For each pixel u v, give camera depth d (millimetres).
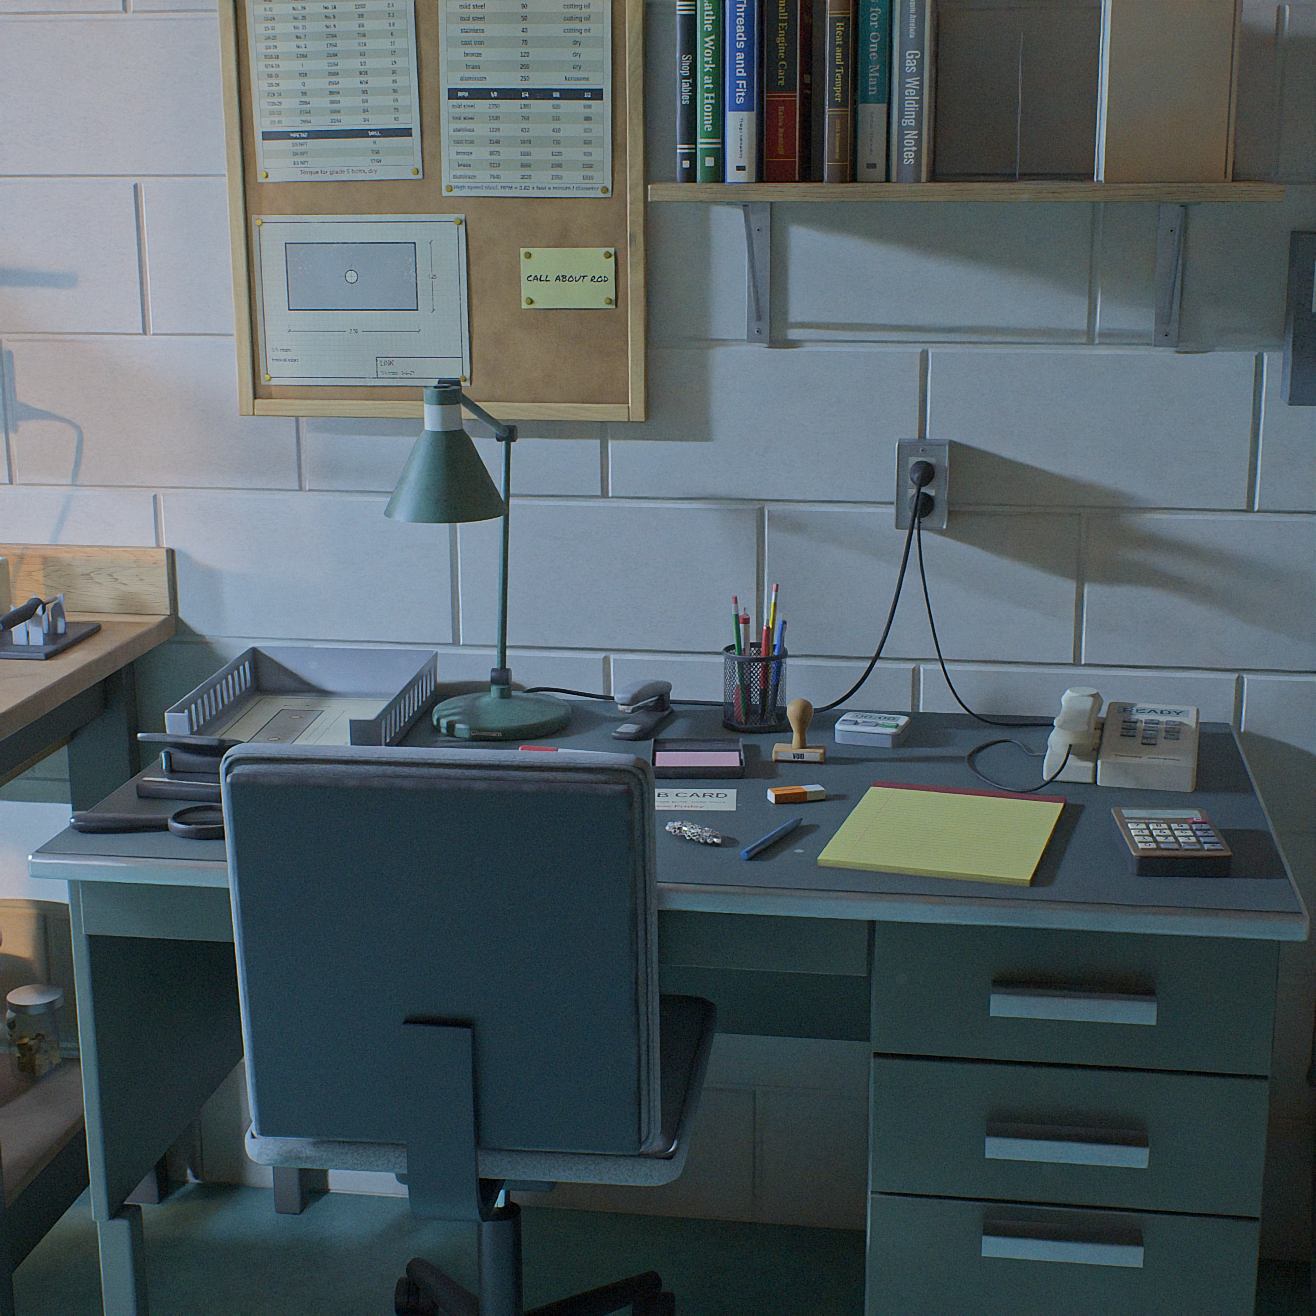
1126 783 2423
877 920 2126
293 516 2822
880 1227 2204
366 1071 2137
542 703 2695
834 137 2414
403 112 2658
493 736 2619
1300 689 2675
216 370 2790
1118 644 2696
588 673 2811
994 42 2548
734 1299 2771
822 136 2604
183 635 2888
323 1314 2740
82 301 2796
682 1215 2983
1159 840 2158
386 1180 3036
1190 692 2697
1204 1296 2168
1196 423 2617
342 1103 2152
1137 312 2597
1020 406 2645
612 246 2660
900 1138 2177
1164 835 2178
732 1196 2960
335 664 2826
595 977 2073
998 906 2073
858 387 2669
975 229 2602
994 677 2730
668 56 2609
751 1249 2896
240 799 2055
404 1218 2982
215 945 2673
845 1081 2893
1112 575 2677
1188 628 2678
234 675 2888
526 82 2627
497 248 2682
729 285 2663
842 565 2726
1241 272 2567
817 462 2699
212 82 2701
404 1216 2988
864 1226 2940
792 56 2424
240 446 2810
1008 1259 2191
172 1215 2993
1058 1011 2084
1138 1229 2162
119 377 2813
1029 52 2545
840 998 2821
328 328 2738
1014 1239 2148
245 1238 2930
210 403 2802
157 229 2757
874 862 2154
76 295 2795
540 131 2638
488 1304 2457
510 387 2722
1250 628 2666
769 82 2434
